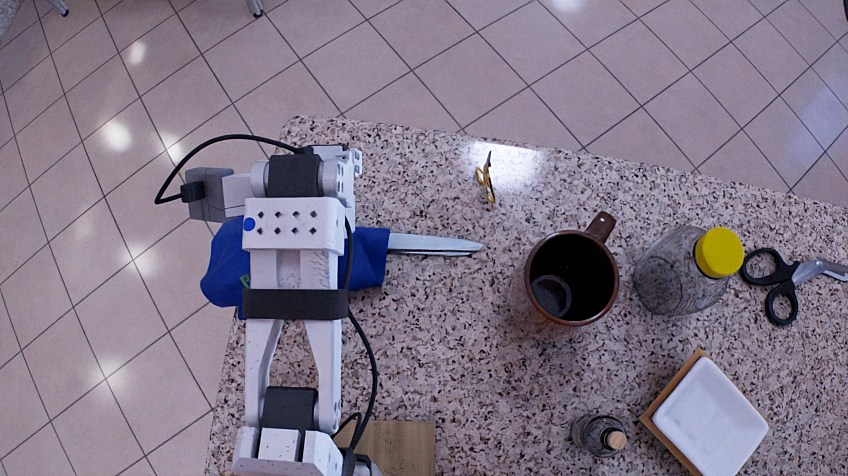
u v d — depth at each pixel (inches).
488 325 21.20
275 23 77.57
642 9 76.57
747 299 21.03
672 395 18.28
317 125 23.89
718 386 18.62
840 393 19.58
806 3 77.54
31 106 76.16
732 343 20.55
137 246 68.35
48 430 61.47
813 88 72.36
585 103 71.95
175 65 76.33
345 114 72.53
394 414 20.36
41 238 69.30
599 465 19.49
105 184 71.19
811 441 19.10
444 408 20.36
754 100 71.74
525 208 22.48
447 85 73.28
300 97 73.58
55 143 73.71
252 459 10.07
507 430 20.04
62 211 70.34
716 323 20.82
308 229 11.18
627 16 76.18
